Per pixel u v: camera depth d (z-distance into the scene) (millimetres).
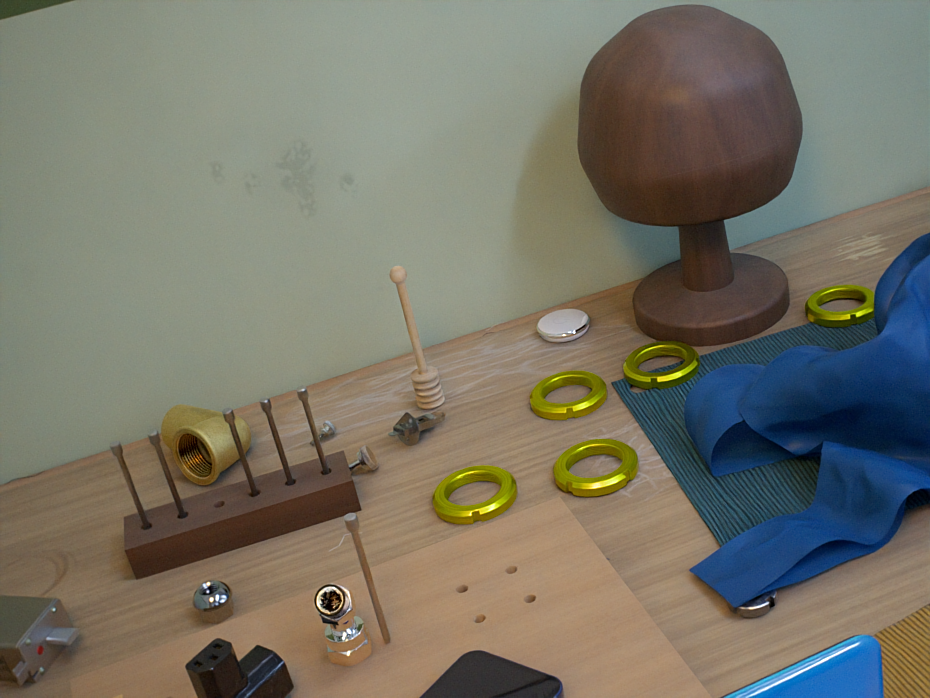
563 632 718
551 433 933
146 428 1028
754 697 457
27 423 994
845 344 965
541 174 1056
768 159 924
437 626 740
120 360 999
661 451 887
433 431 961
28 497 974
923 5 1113
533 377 1004
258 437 994
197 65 933
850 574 753
